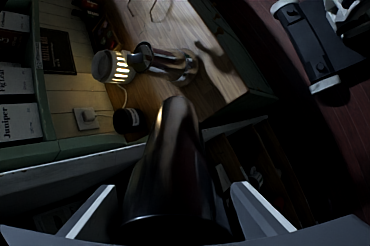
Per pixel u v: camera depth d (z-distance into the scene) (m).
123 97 0.736
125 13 0.712
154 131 0.161
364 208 0.956
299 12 0.938
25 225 0.337
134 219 0.069
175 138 0.136
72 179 0.225
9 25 0.334
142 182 0.091
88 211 0.065
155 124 0.179
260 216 0.064
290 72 1.189
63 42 0.695
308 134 1.159
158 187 0.083
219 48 0.529
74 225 0.054
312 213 1.149
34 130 0.304
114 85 0.760
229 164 0.592
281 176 1.171
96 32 0.809
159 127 0.162
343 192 1.037
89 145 0.376
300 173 1.195
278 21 1.188
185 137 0.140
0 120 0.252
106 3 0.779
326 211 1.097
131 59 0.446
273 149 1.191
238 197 0.085
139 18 0.673
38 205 0.294
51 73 0.597
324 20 0.897
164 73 0.481
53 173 0.197
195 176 0.094
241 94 0.509
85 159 0.241
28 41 0.381
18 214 0.286
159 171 0.095
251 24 1.287
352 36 0.765
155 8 0.633
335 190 1.067
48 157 0.316
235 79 0.514
